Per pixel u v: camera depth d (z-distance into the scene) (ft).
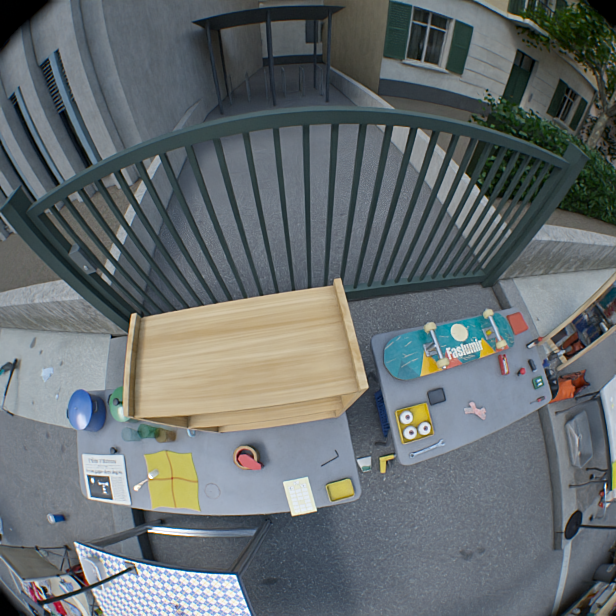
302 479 2.918
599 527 2.075
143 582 1.620
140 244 3.680
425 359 3.439
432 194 3.909
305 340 1.685
